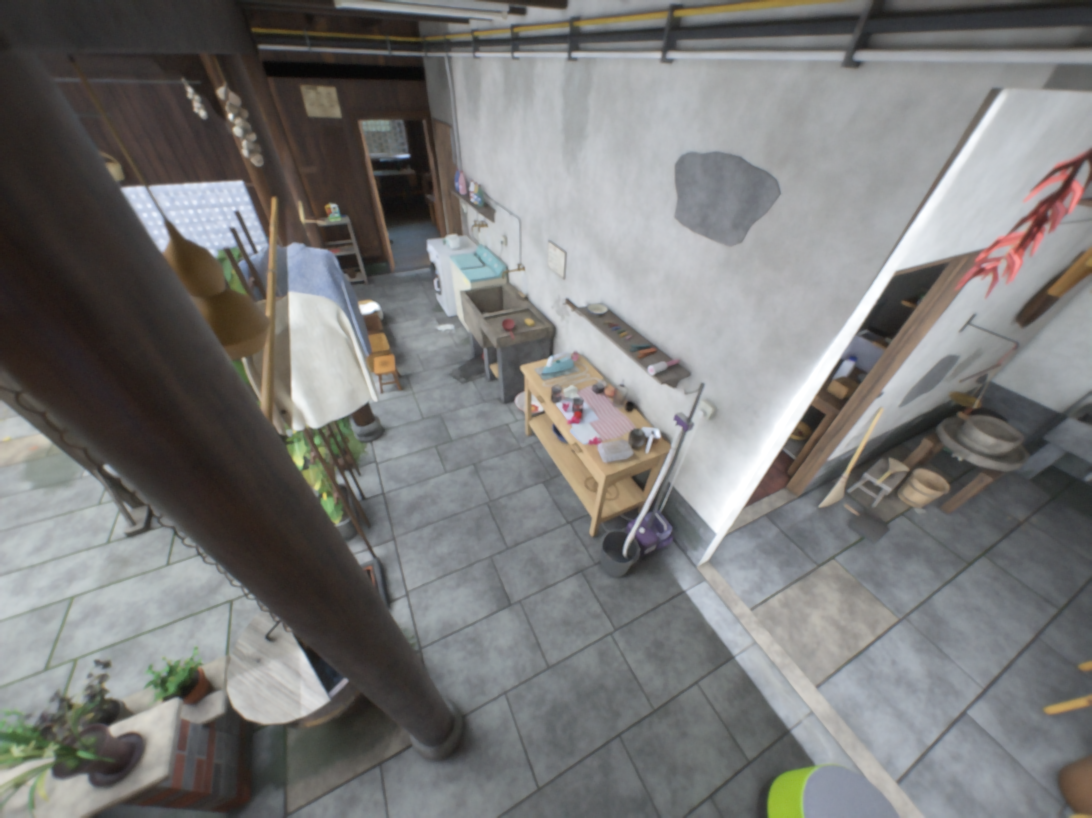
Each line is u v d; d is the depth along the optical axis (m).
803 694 2.230
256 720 1.556
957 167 1.160
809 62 1.339
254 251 2.030
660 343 2.446
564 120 2.681
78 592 2.524
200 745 1.645
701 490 2.495
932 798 1.928
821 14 1.273
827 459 2.951
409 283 6.163
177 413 0.454
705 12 1.565
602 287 2.844
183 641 2.334
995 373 3.780
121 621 2.405
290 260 1.944
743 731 2.100
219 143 4.659
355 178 5.450
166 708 1.472
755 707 2.182
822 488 3.359
